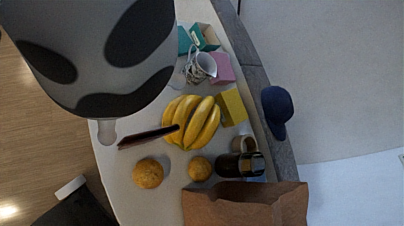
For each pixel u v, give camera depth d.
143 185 0.306
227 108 0.488
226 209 0.240
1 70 0.553
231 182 0.441
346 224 0.468
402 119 0.667
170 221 0.333
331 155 1.203
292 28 1.321
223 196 0.439
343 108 1.085
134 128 0.361
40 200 0.554
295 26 1.292
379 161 0.733
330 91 1.162
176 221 0.341
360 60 0.898
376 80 0.817
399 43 0.603
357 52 0.904
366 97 0.907
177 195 0.368
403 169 0.495
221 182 0.448
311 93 1.311
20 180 0.514
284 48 1.440
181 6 0.890
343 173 0.903
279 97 0.559
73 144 0.786
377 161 0.750
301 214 0.237
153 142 0.379
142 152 0.355
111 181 0.293
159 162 0.371
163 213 0.332
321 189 0.877
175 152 0.404
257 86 0.624
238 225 0.213
